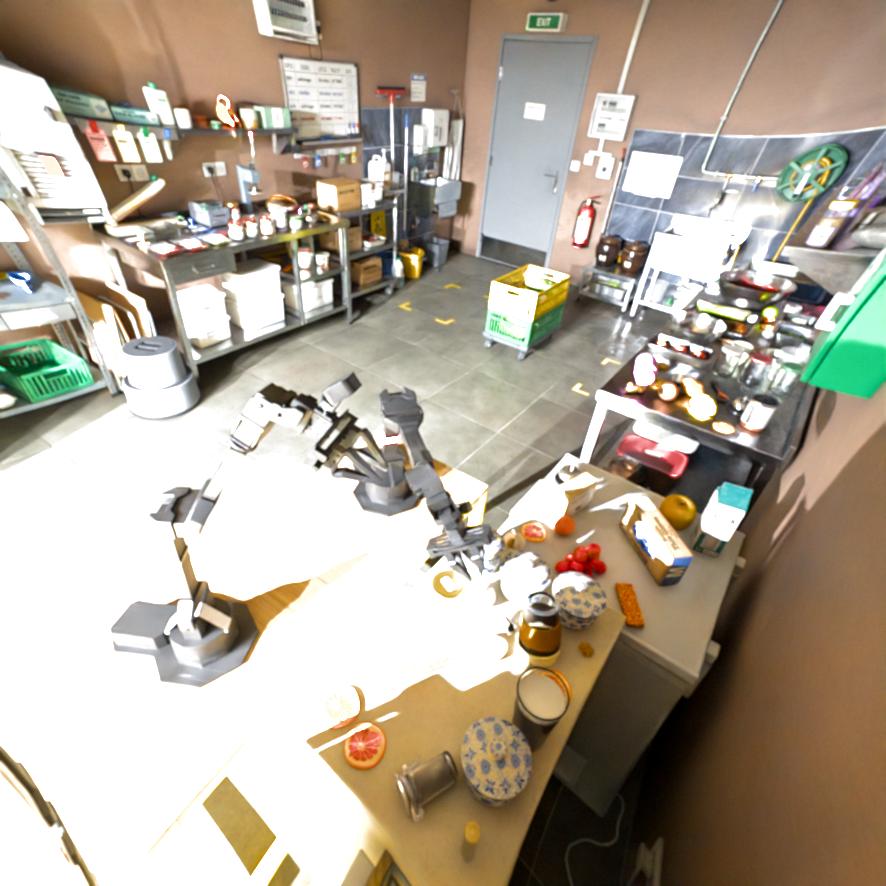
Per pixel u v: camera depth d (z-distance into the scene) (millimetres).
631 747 1395
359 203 4372
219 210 3479
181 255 3010
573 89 4834
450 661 1025
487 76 5235
